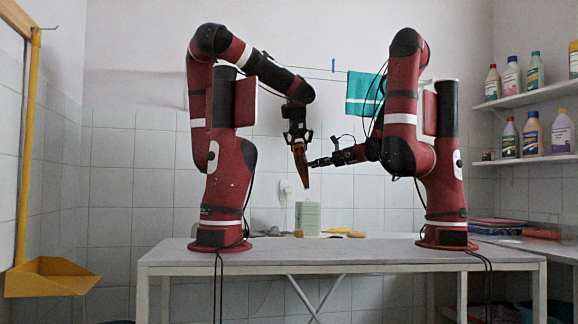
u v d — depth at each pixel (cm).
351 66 213.7
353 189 211.4
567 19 191.8
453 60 231.3
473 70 234.9
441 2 230.5
